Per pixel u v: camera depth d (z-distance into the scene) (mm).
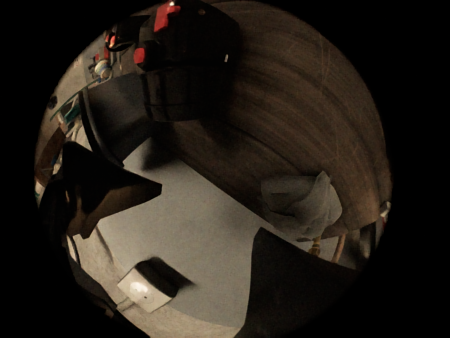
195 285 114
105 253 93
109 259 90
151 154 260
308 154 70
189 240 167
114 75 149
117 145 107
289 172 97
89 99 51
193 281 119
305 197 69
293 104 53
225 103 91
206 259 150
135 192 58
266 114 75
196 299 92
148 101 51
